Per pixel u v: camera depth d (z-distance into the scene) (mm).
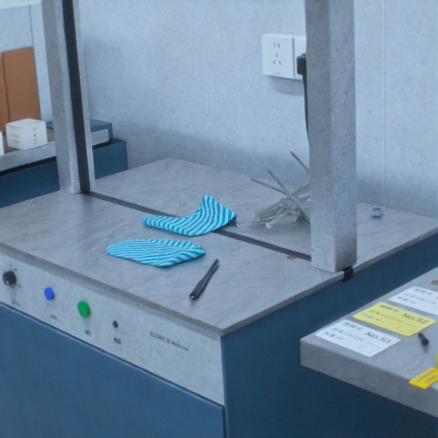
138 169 2192
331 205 1527
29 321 1788
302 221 1804
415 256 1717
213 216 1822
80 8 2517
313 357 1338
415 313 1403
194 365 1469
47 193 2246
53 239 1784
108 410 1672
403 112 1874
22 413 1907
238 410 1459
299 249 1670
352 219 1565
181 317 1453
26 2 2366
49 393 1807
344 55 1472
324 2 1431
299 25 2005
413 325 1362
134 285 1559
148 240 1745
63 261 1676
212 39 2199
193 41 2245
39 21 2362
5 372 1913
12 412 1938
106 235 1789
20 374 1869
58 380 1769
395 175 1928
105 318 1610
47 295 1710
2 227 1864
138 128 2474
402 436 1808
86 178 2046
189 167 2185
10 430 1966
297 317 1515
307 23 1465
